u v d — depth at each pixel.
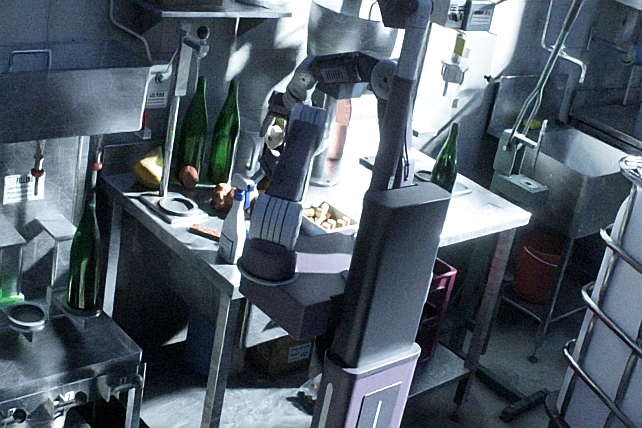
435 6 3.049
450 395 3.817
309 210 2.814
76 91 2.173
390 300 2.044
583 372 3.043
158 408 2.939
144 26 2.703
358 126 3.575
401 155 2.237
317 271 2.146
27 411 2.303
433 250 2.083
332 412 2.089
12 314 2.407
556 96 4.527
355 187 3.199
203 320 3.090
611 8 4.651
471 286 3.943
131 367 2.501
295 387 3.214
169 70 2.799
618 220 2.968
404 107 1.984
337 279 2.131
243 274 2.058
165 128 2.973
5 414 2.256
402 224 1.965
